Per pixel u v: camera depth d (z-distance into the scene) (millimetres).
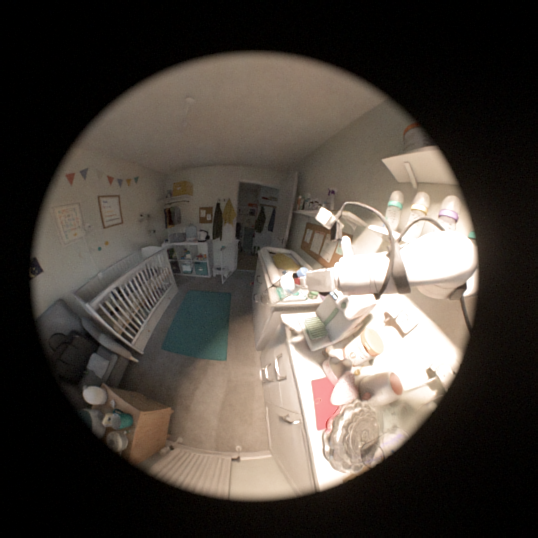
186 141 491
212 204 1696
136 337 616
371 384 119
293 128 362
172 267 1998
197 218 1813
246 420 389
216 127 389
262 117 292
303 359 323
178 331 1047
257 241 3504
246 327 1309
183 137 414
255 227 3130
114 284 445
